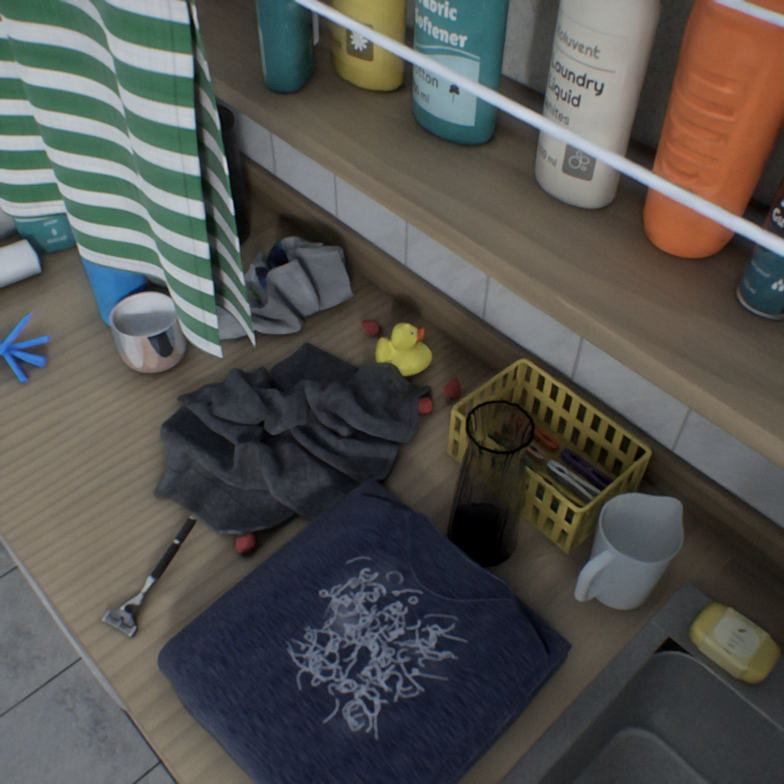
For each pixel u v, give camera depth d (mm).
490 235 684
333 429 1040
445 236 699
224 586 914
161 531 959
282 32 780
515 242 678
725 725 881
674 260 666
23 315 1193
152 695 833
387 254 1199
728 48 538
